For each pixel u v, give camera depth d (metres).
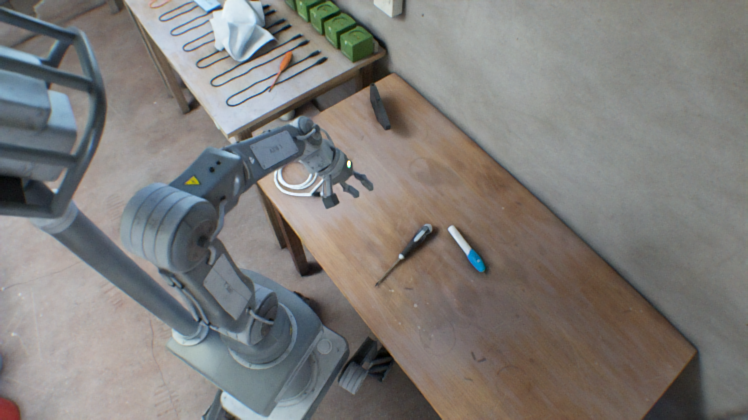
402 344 1.039
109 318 1.892
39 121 0.413
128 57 2.752
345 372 1.403
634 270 1.080
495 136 1.258
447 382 0.995
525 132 1.146
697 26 0.662
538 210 1.225
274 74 1.400
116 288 1.963
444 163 1.304
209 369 0.988
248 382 0.975
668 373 0.997
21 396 1.710
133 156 2.344
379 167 1.296
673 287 0.999
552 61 0.949
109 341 1.840
